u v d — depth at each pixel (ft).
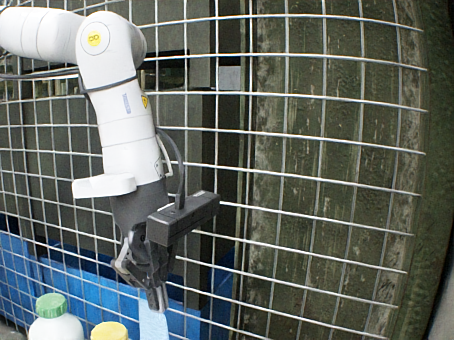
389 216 1.375
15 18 1.392
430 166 1.170
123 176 1.280
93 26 1.250
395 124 2.477
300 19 2.641
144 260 1.537
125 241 1.501
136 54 1.407
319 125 2.822
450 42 0.944
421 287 1.296
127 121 1.380
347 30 2.464
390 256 2.761
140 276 1.501
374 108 2.539
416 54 2.196
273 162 3.123
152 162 1.440
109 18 1.251
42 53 1.430
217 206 1.561
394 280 2.783
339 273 3.051
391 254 2.752
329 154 2.843
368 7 2.296
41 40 1.381
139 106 1.393
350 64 2.541
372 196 2.733
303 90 2.811
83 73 1.354
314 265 3.162
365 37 2.402
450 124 1.071
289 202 3.141
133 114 1.382
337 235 2.980
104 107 1.381
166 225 1.257
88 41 1.269
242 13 2.591
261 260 3.435
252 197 3.299
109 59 1.291
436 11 0.929
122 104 1.363
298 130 2.929
